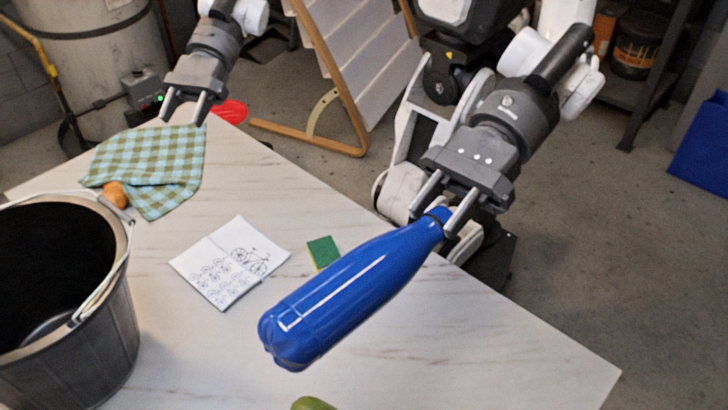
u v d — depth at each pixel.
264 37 3.380
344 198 1.295
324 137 2.650
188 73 0.944
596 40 2.704
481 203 0.608
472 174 0.606
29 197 0.911
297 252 1.174
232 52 0.973
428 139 1.357
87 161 1.405
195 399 0.935
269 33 3.387
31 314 1.006
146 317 1.057
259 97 2.911
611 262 2.066
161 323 1.046
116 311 0.839
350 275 0.534
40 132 2.701
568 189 2.364
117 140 1.461
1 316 0.956
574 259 2.078
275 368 0.976
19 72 2.523
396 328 1.034
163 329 1.037
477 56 1.216
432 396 0.935
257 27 1.007
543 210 2.272
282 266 1.146
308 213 1.260
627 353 1.787
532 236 2.166
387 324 1.040
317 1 2.291
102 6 2.051
